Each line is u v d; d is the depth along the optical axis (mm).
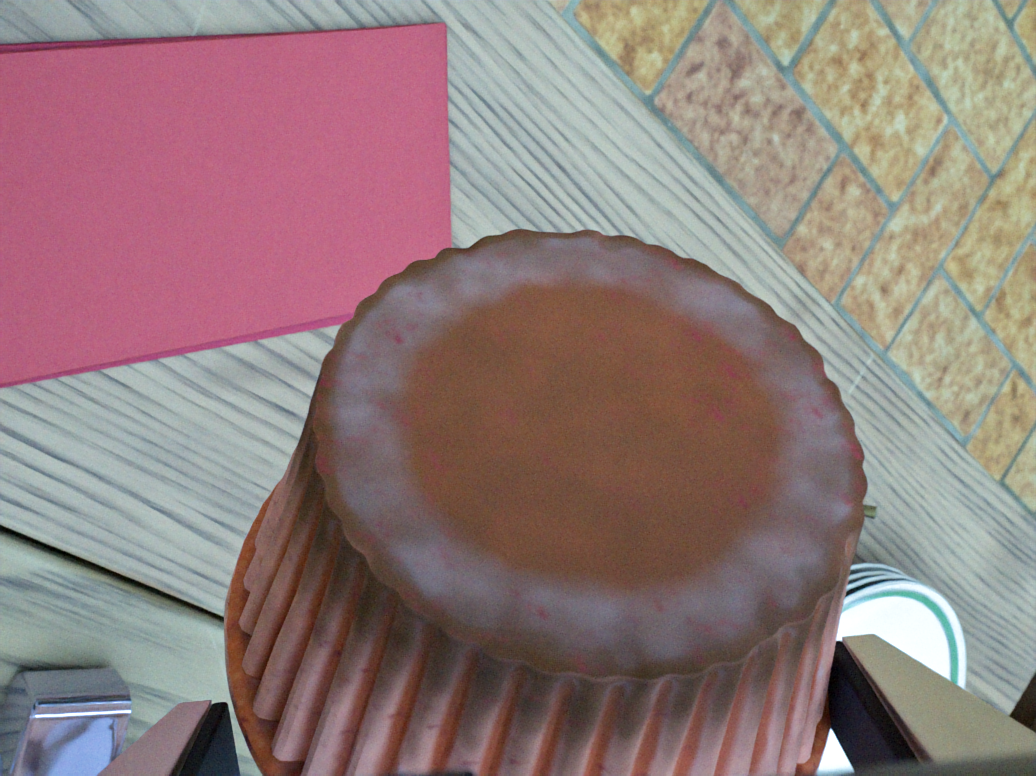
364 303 124
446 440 115
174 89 290
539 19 346
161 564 331
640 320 128
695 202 403
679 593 107
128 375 309
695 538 111
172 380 316
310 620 121
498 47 341
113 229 292
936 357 1826
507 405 118
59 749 309
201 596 342
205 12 291
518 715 106
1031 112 1768
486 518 110
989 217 1790
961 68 1646
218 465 332
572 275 131
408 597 104
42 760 307
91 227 289
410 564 106
